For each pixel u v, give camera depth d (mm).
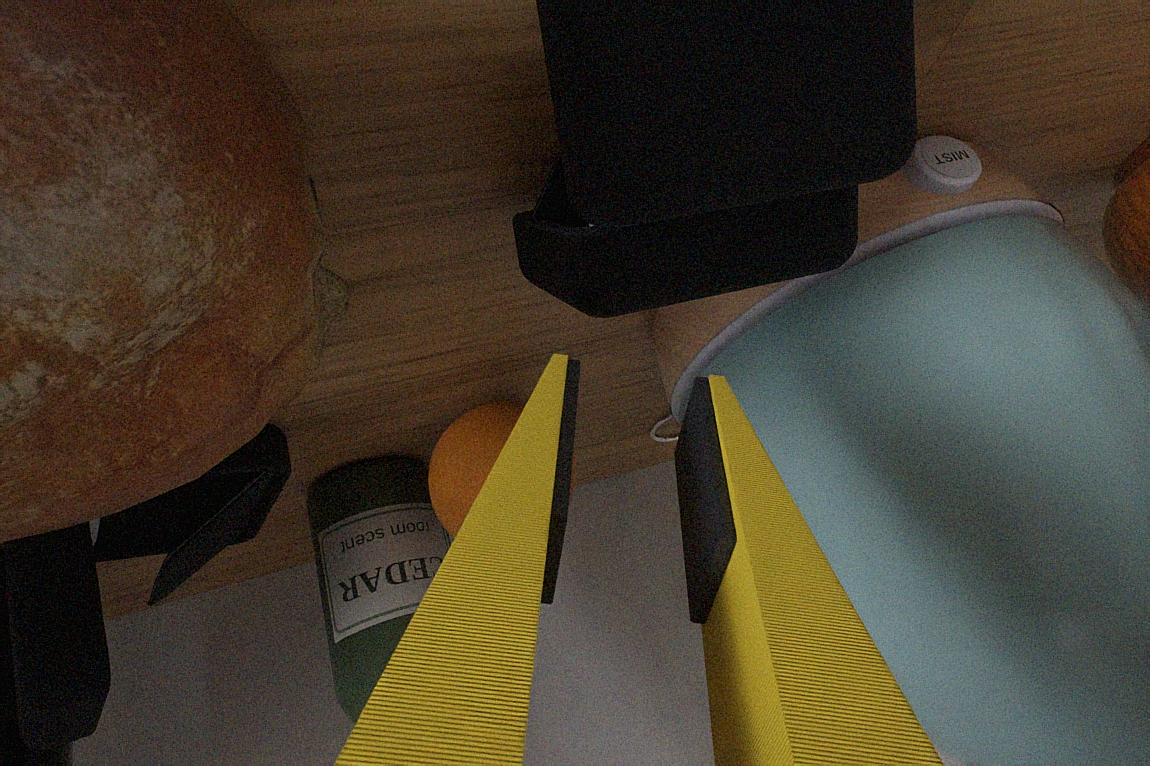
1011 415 151
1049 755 155
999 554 148
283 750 303
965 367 154
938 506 153
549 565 83
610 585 349
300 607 330
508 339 216
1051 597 145
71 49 73
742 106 106
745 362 183
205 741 302
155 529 225
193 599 328
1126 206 232
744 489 83
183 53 84
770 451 175
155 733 302
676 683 330
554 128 148
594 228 119
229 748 302
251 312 102
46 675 153
